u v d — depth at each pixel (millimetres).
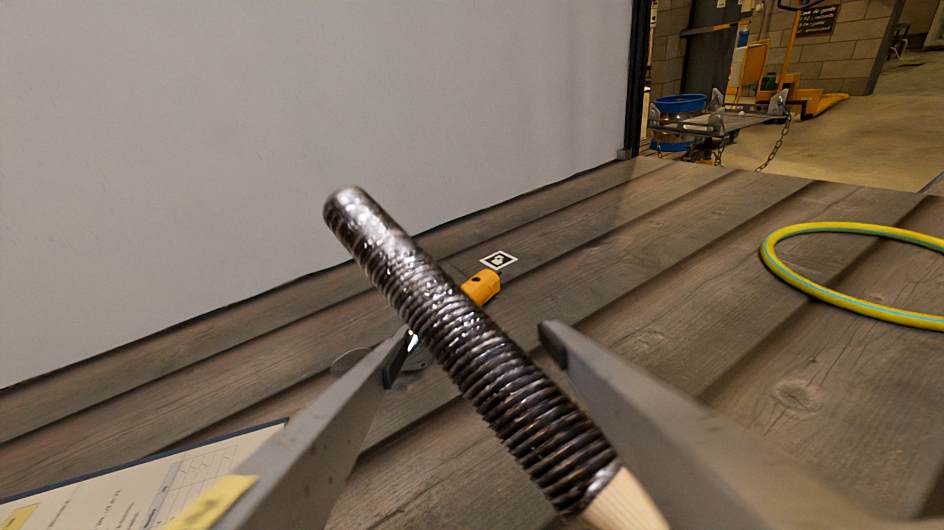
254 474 50
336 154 646
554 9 765
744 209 656
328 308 579
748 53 3996
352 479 326
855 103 4078
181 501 329
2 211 461
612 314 465
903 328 378
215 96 533
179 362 515
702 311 445
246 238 617
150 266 563
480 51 715
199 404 437
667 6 3232
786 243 544
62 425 441
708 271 513
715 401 339
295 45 560
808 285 438
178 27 488
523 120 828
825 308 419
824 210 611
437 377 417
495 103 772
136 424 424
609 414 71
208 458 364
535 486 298
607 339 428
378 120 659
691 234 608
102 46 457
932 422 294
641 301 479
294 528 51
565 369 102
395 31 626
